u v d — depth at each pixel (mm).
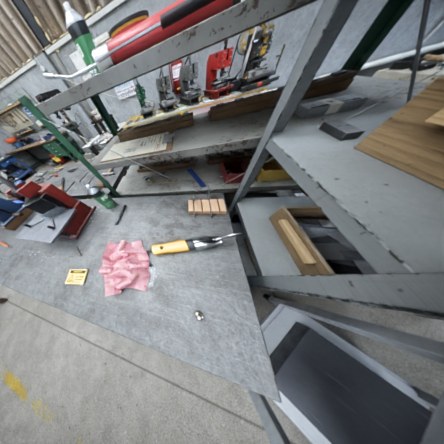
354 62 444
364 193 159
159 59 258
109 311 369
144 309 349
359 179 172
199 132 501
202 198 554
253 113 477
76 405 740
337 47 1718
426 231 121
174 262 409
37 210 550
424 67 823
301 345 504
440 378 519
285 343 549
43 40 2108
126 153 564
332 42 185
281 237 402
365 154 194
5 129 3803
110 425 664
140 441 611
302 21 1594
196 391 659
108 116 744
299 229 334
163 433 608
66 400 763
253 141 374
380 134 177
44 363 908
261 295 826
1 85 2762
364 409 397
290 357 493
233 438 556
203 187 633
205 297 329
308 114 354
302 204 459
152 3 1646
